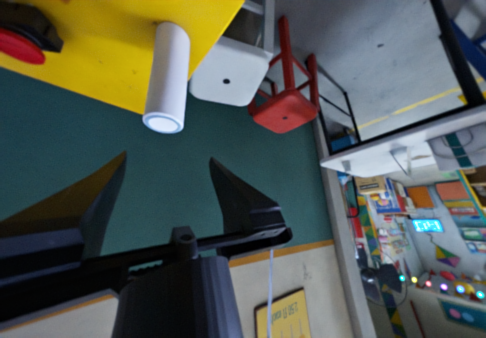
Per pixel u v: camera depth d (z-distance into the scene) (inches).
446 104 69.01
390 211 180.31
